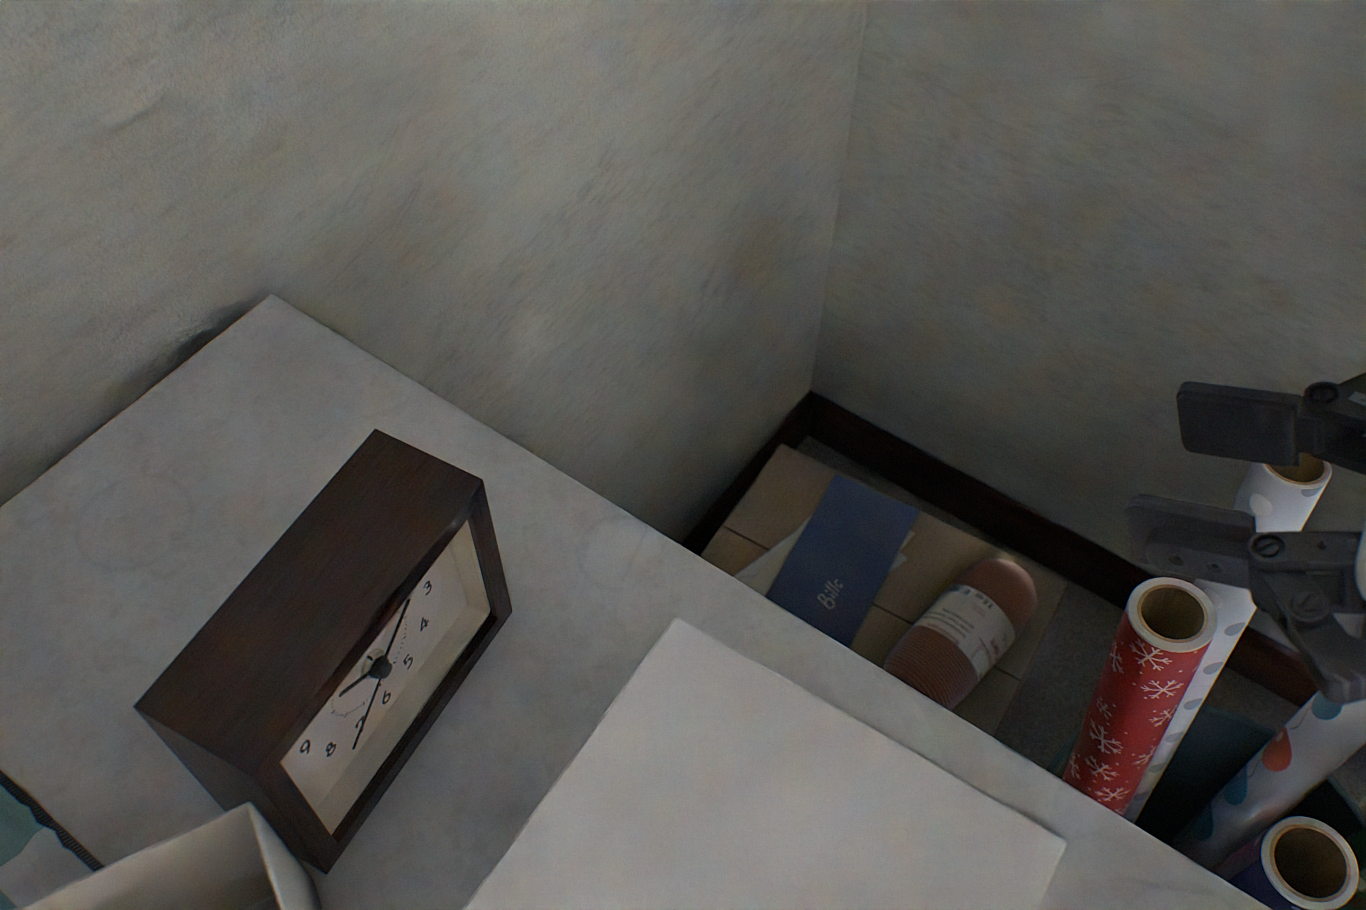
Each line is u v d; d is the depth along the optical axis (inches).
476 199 31.01
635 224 38.97
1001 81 44.78
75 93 20.07
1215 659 33.91
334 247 27.34
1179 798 44.18
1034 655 49.89
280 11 22.80
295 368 23.90
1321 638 14.03
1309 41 37.17
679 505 56.32
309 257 26.81
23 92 19.30
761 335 54.30
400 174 28.02
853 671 20.11
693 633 16.75
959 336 55.34
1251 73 38.93
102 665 20.06
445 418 23.19
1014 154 46.65
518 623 20.59
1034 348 53.00
